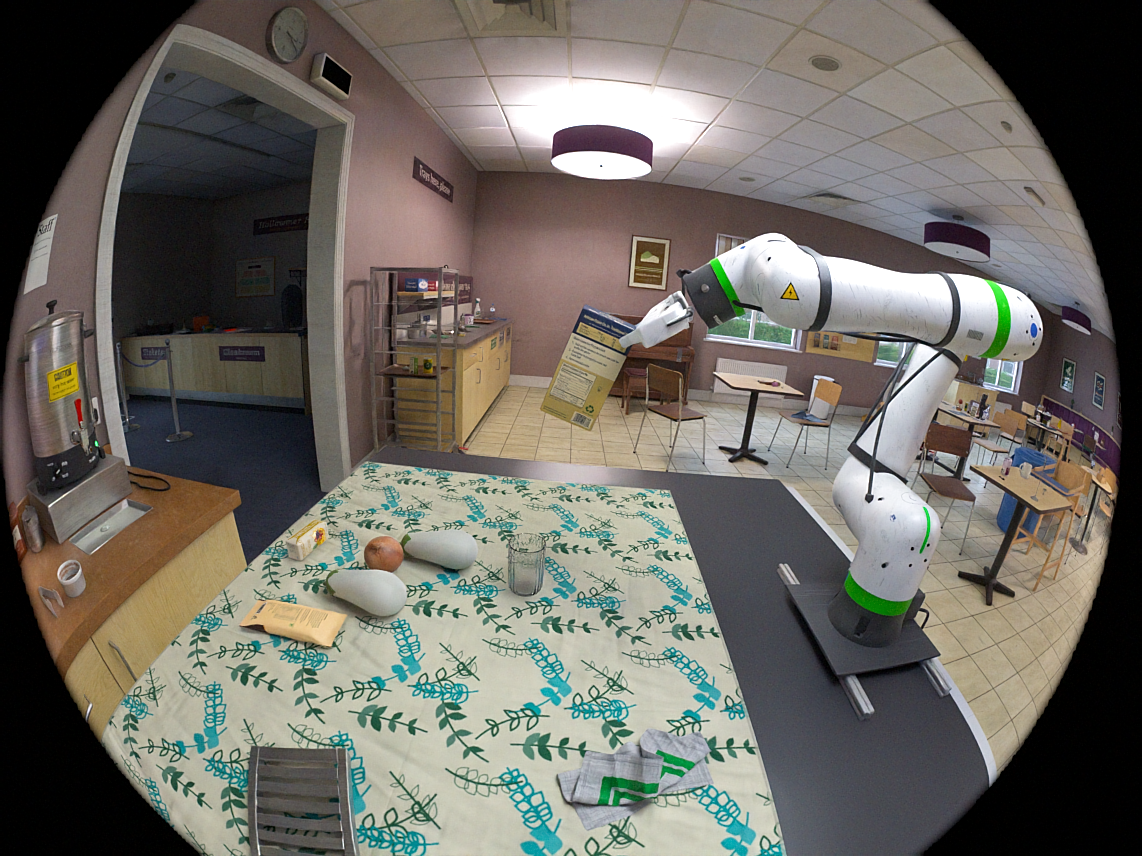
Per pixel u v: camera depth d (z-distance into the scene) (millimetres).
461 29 1911
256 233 5682
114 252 3608
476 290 5961
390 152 2809
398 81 2590
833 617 660
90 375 829
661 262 5759
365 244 2729
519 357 6229
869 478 657
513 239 5740
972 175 2244
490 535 953
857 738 442
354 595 649
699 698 553
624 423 4920
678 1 1503
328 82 1702
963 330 455
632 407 5621
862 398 6224
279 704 456
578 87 2758
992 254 4122
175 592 721
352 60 1929
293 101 1634
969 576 2033
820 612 693
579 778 417
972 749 324
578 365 780
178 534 727
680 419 3574
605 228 5662
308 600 672
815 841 298
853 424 5756
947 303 452
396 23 1752
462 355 3407
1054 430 3669
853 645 601
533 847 333
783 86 2183
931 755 361
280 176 4915
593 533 994
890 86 1650
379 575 663
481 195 5562
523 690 560
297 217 5623
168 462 2876
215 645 516
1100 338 3415
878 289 475
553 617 717
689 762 437
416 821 346
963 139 1771
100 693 372
